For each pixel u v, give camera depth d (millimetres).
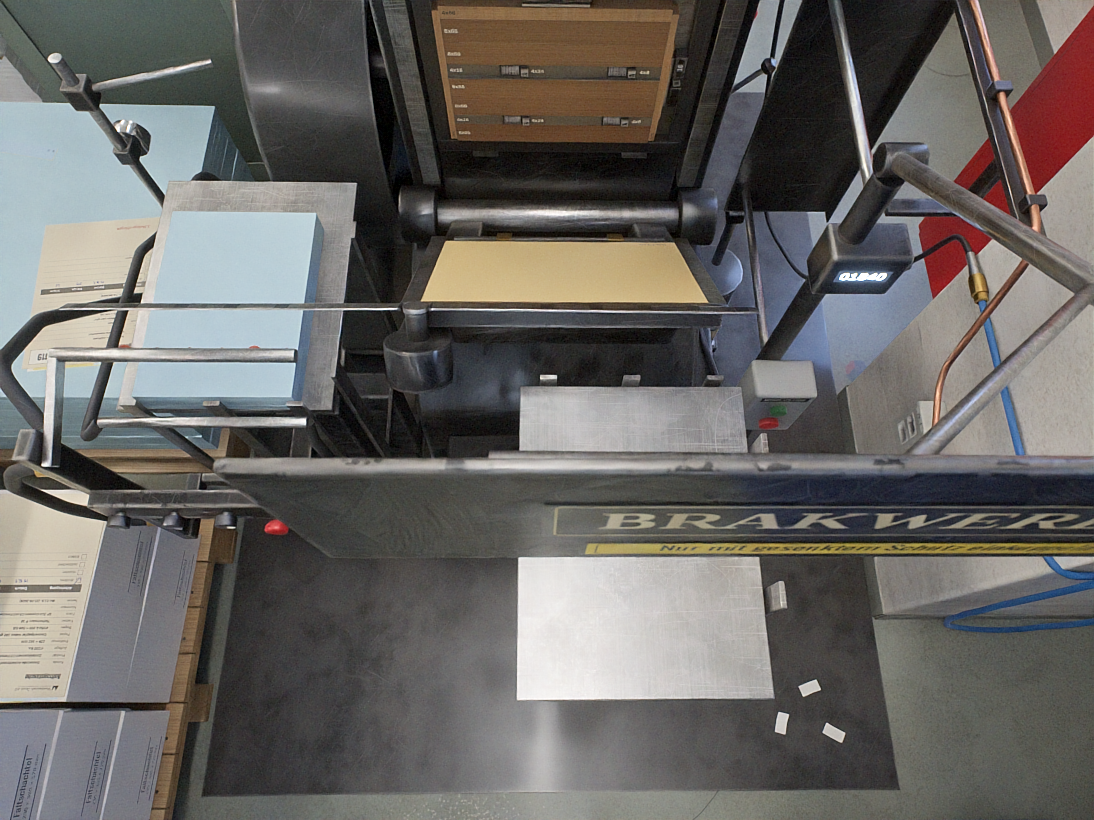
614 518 273
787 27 2345
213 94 1762
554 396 971
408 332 898
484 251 1111
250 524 1719
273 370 999
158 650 1412
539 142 1153
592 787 1534
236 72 1701
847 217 781
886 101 1042
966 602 1431
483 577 1686
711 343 1546
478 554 337
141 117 1616
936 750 1579
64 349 886
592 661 850
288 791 1518
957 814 1535
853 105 793
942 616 1624
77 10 1550
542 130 1127
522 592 877
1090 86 1118
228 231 1078
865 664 1636
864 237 791
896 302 1983
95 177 1555
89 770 1201
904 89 998
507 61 1006
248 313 1030
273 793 1517
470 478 227
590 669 847
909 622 1676
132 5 1539
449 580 1682
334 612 1650
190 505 967
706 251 1621
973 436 1294
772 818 1524
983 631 1521
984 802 1545
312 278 1076
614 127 1123
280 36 1131
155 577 1396
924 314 1459
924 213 760
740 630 867
